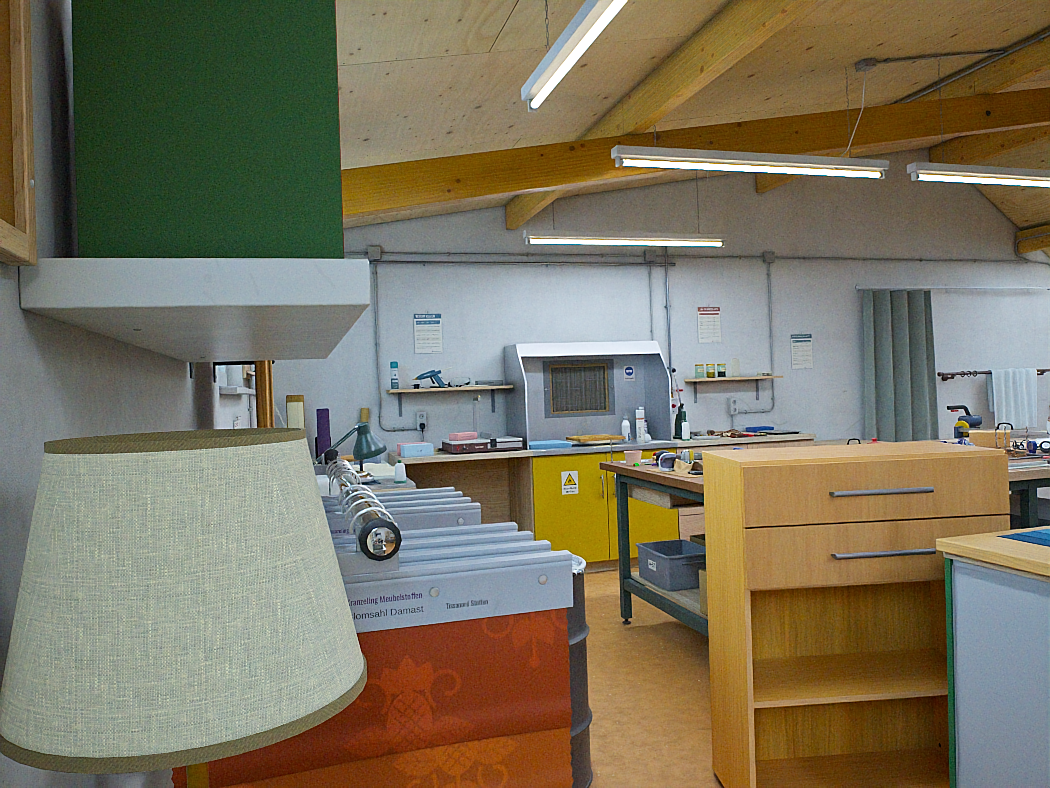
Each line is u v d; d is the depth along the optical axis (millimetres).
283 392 5719
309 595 497
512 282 6182
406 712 784
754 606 2706
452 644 796
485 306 6123
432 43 2825
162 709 430
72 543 449
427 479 5983
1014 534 2085
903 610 2733
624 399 6305
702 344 6620
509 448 5580
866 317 6897
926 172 4242
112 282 631
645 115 3708
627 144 3908
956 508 2317
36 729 434
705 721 3133
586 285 6346
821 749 2720
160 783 1102
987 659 1972
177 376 1441
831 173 4072
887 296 6924
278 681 463
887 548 2307
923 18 3565
